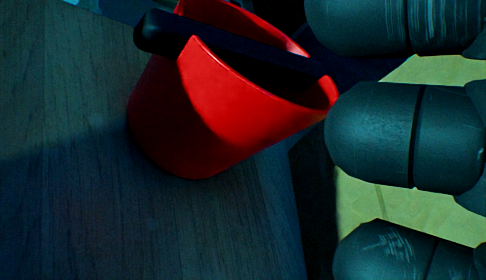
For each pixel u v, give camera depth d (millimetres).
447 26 88
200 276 315
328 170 390
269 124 280
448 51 94
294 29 2210
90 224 287
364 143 109
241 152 313
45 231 268
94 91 340
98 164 311
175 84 287
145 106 317
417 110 106
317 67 346
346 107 113
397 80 364
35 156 288
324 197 384
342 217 361
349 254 114
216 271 325
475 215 283
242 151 311
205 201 350
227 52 290
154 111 310
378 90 112
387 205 332
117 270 282
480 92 101
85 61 350
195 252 322
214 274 322
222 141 299
